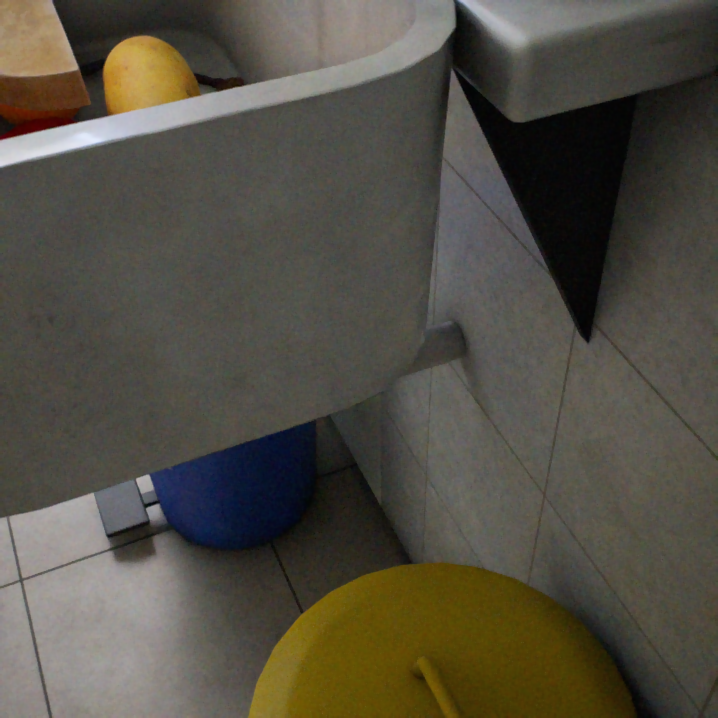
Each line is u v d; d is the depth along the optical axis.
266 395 0.476
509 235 0.708
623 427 0.637
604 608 0.742
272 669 0.729
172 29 0.783
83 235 0.372
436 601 0.757
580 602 0.780
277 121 0.373
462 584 0.769
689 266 0.523
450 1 0.427
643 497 0.639
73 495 0.468
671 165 0.512
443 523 1.049
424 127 0.418
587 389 0.667
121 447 0.459
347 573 1.204
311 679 0.713
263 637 1.144
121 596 1.186
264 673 0.729
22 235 0.362
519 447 0.802
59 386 0.418
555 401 0.717
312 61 0.576
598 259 0.595
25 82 0.594
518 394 0.774
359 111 0.386
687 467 0.581
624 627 0.720
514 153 0.511
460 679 0.707
